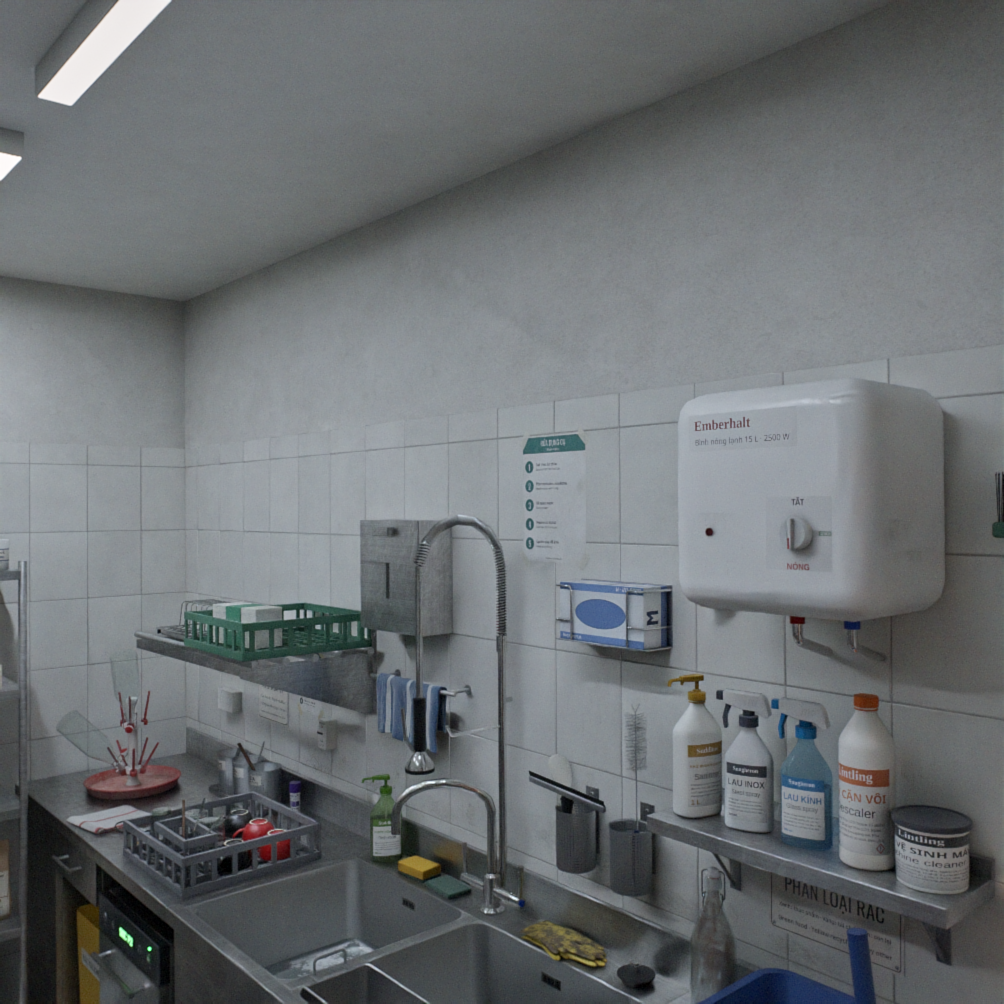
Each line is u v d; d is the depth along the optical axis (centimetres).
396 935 247.9
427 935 214.2
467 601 245.2
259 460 334.3
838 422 135.3
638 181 201.4
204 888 239.0
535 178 225.7
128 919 255.9
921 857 141.4
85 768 356.9
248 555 340.4
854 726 152.2
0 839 337.6
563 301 218.5
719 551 150.6
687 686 191.5
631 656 202.8
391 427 271.7
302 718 310.6
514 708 231.3
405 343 266.4
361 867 260.1
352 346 287.5
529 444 227.1
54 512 350.7
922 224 155.1
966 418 149.8
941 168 152.8
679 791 176.3
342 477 291.8
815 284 169.8
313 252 305.3
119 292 367.1
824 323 168.5
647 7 160.2
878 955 160.4
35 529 346.3
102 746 361.2
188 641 276.4
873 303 161.5
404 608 246.5
